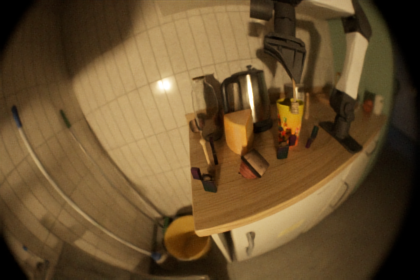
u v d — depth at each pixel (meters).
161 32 0.443
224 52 0.522
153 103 0.603
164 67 0.528
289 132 0.296
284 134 0.311
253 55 0.535
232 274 0.563
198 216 0.224
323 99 0.505
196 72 0.558
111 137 0.654
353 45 0.106
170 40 0.469
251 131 0.357
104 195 0.589
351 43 0.110
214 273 0.598
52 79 0.303
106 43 0.410
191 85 0.586
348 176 0.299
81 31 0.323
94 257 0.307
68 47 0.339
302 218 0.353
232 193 0.252
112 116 0.598
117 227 0.578
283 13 0.157
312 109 0.476
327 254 0.373
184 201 0.984
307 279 0.309
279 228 0.336
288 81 0.611
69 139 0.432
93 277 0.217
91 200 0.477
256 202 0.216
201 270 0.635
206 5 0.380
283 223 0.316
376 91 0.233
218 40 0.490
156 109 0.619
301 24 0.423
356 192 0.577
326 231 0.525
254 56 0.537
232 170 0.311
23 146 0.153
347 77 0.167
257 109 0.395
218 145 0.428
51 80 0.297
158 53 0.491
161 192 0.906
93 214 0.450
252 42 0.500
